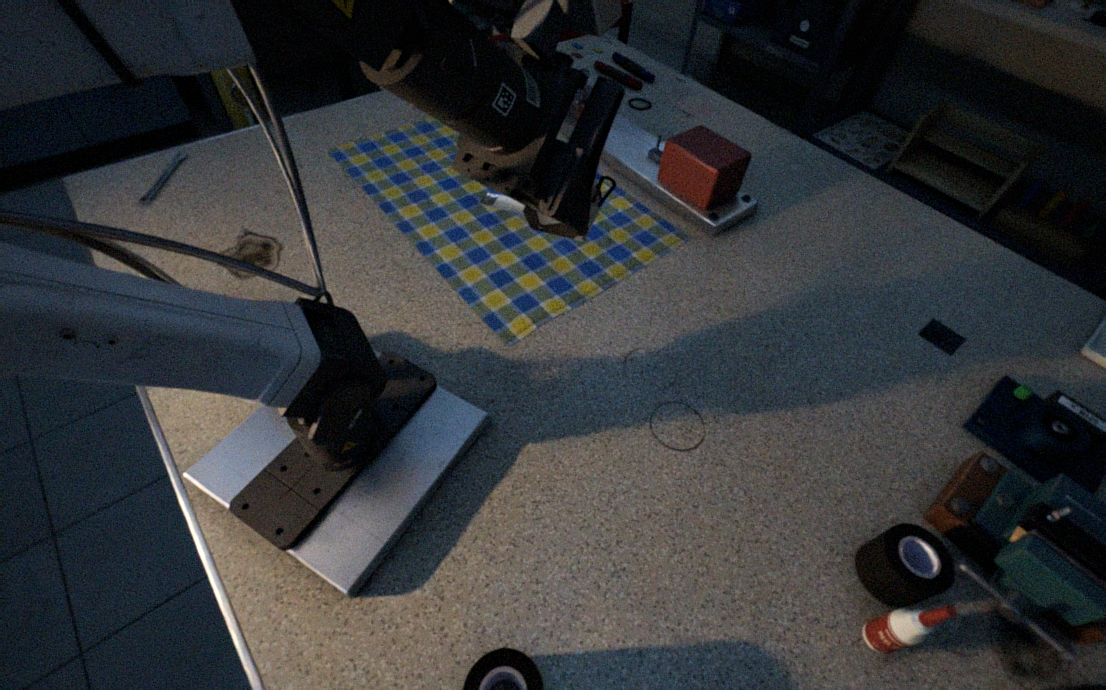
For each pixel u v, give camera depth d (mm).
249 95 350
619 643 420
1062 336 675
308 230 396
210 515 461
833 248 758
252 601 421
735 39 2843
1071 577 378
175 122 2076
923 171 2034
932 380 614
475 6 270
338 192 763
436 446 498
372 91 2556
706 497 503
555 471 510
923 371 622
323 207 739
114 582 1130
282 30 220
